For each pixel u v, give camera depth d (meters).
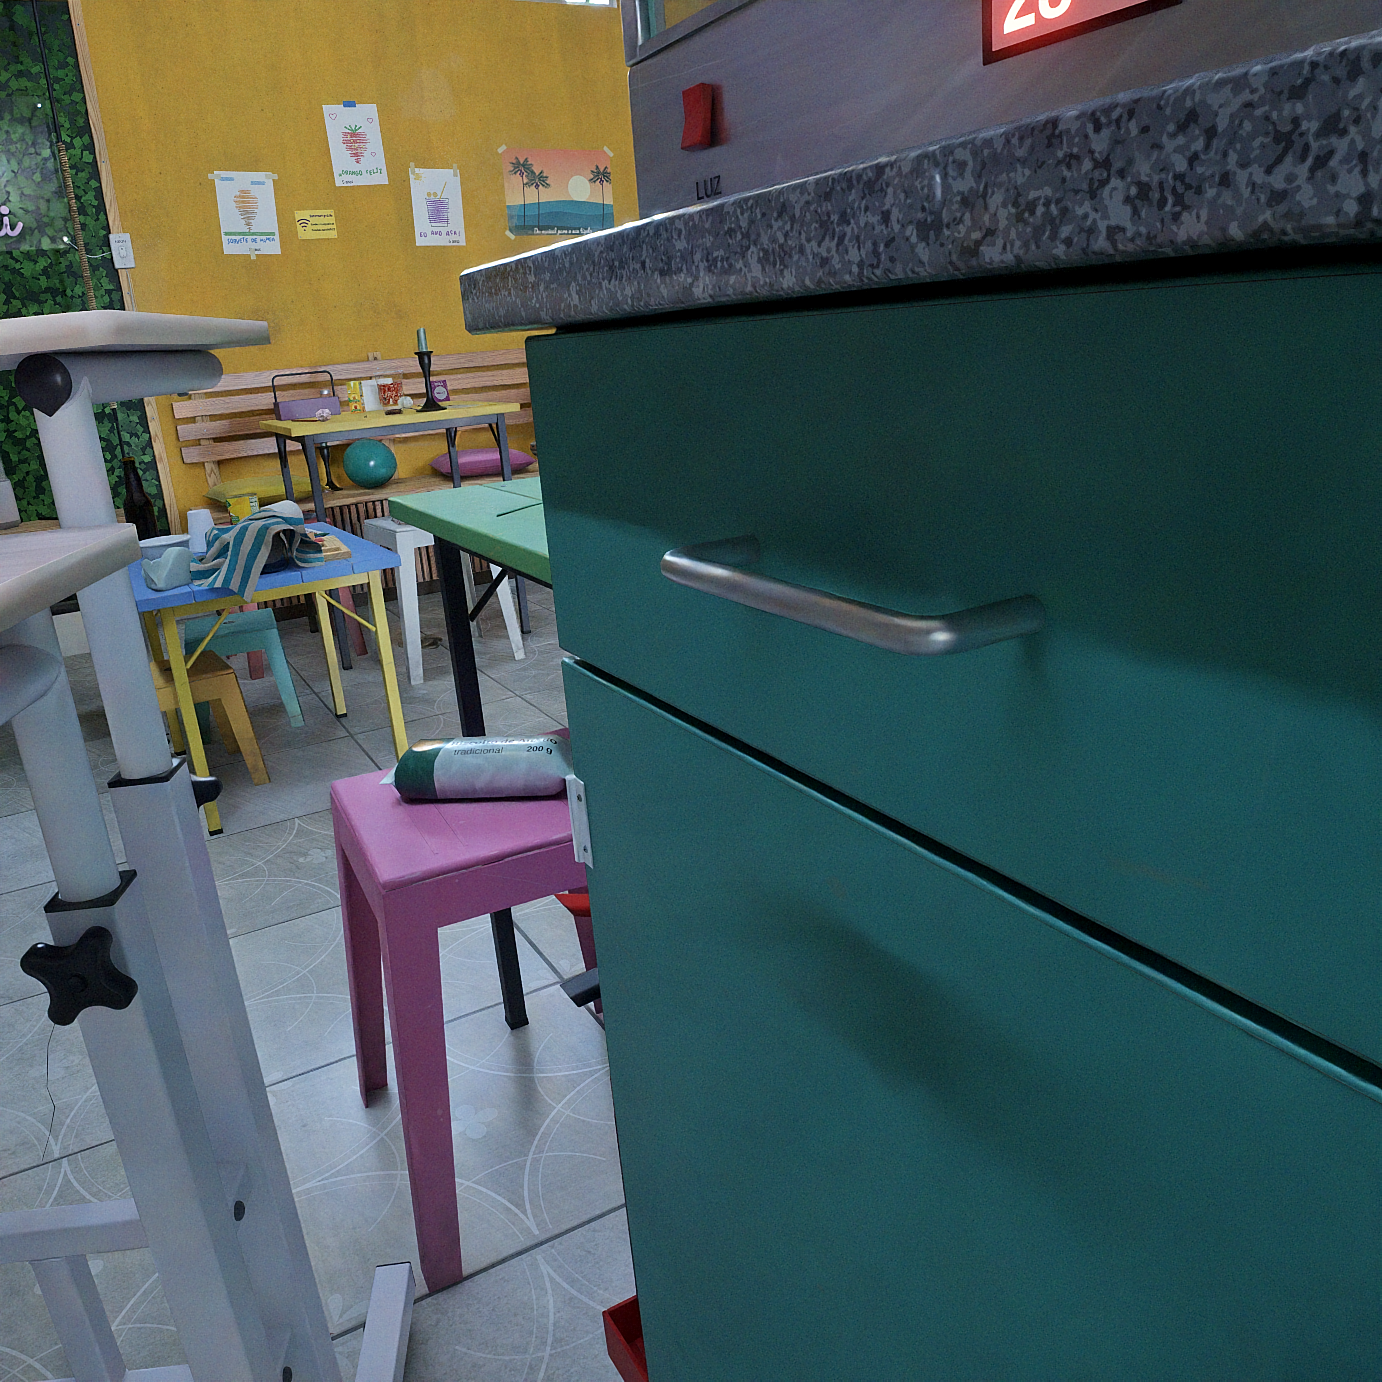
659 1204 0.616
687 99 0.452
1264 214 0.176
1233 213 0.181
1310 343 0.195
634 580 0.466
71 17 3.625
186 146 3.926
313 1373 0.736
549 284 0.426
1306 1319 0.240
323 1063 1.492
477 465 4.348
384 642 2.356
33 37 3.597
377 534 3.246
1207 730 0.233
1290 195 0.172
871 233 0.260
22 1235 0.627
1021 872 0.294
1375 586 0.194
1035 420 0.256
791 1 0.390
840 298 0.356
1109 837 0.264
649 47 0.479
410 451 4.604
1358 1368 0.230
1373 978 0.210
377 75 4.192
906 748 0.327
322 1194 1.250
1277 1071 0.235
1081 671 0.261
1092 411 0.241
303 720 2.904
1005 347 0.259
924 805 0.325
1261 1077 0.239
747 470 0.370
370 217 4.306
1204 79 0.181
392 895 1.020
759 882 0.427
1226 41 0.256
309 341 4.302
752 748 0.422
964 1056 0.334
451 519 1.122
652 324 0.408
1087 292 0.235
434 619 3.964
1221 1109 0.251
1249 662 0.220
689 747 0.455
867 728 0.342
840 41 0.373
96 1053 0.538
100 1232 0.633
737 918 0.450
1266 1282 0.249
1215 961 0.244
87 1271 0.660
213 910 0.647
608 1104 1.372
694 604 0.424
